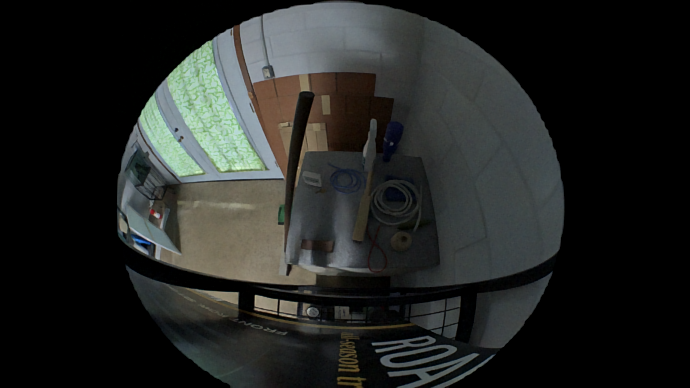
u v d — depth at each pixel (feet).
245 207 5.922
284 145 4.436
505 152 0.946
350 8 0.935
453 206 1.954
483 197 1.347
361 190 2.697
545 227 0.488
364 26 1.491
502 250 0.992
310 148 4.458
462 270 1.574
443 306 1.754
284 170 5.464
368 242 2.333
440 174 2.310
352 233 2.396
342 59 2.343
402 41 1.721
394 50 1.990
